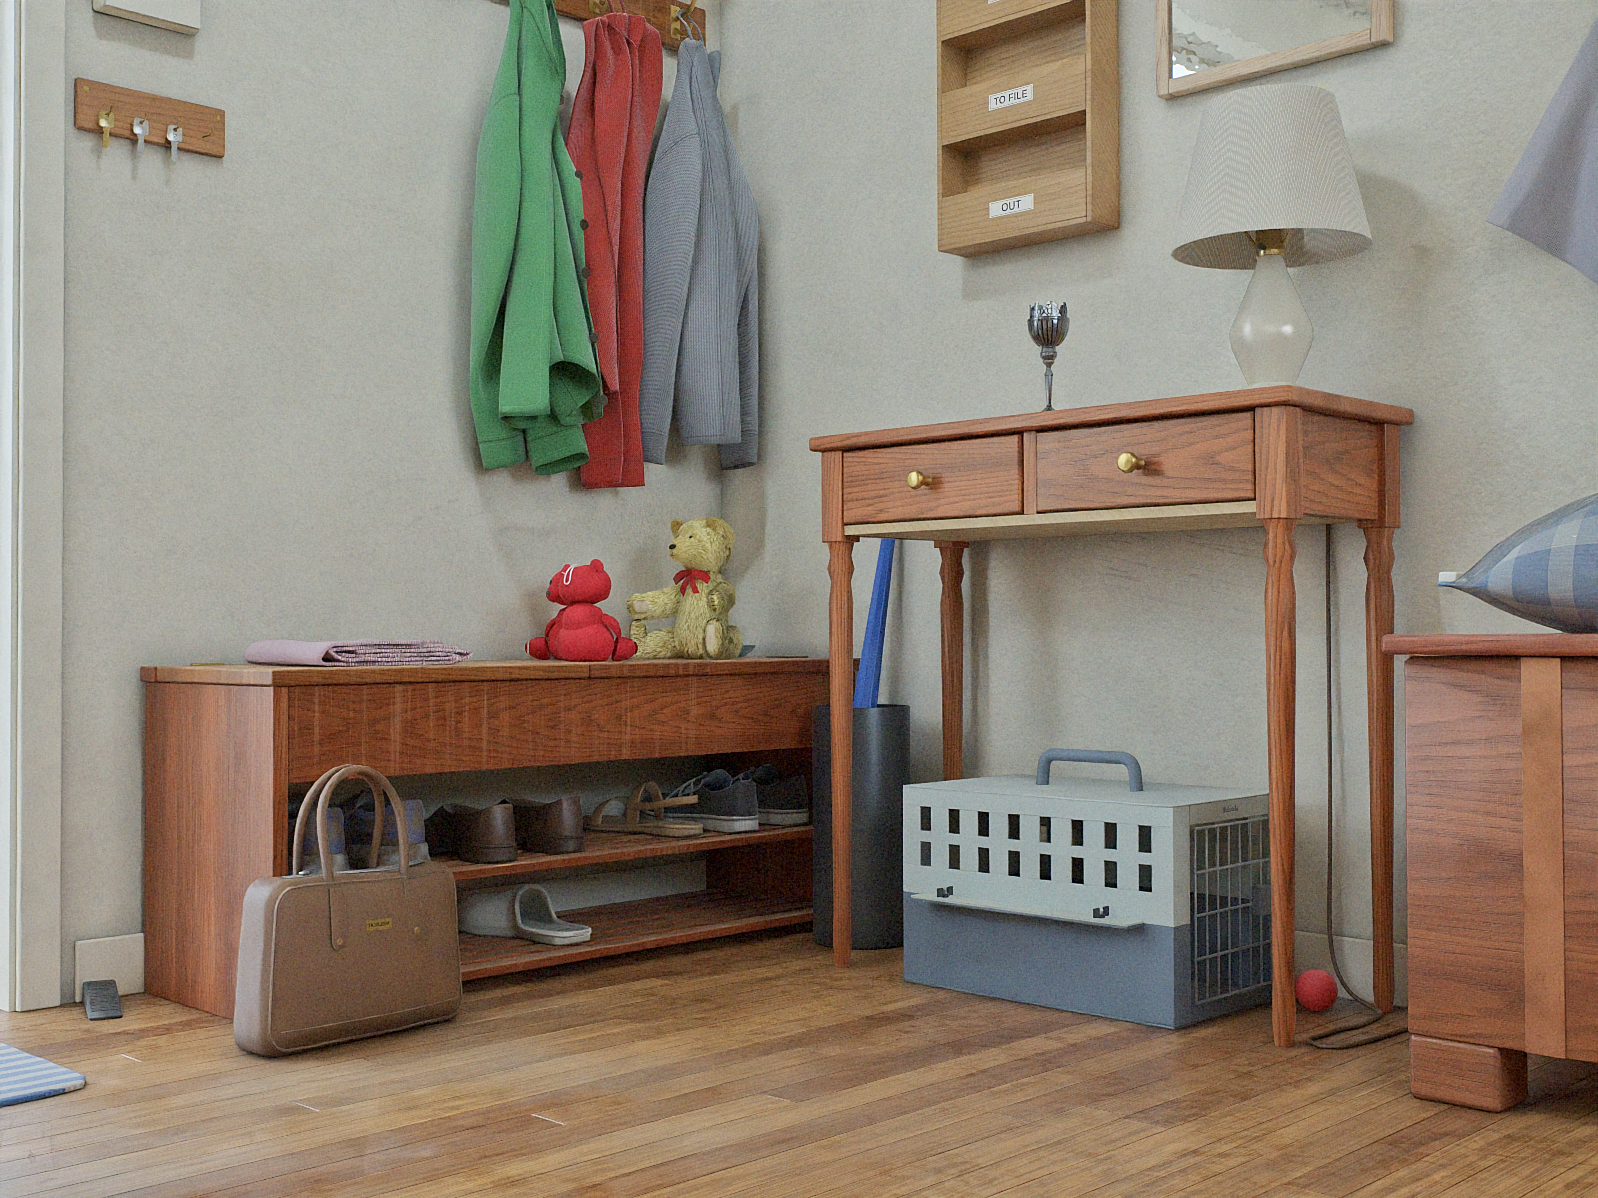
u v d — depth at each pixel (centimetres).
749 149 325.6
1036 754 278.2
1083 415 230.8
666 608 299.0
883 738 279.6
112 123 244.3
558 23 289.3
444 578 285.4
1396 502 232.8
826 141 311.9
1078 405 273.4
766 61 322.8
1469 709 185.0
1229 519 229.6
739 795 287.0
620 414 298.0
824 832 281.6
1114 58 268.1
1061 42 275.5
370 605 275.4
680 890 319.7
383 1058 208.4
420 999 221.4
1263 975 243.6
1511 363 226.3
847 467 262.1
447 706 241.6
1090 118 263.5
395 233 279.8
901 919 281.2
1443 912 186.7
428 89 284.7
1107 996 228.7
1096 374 271.1
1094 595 270.9
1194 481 220.7
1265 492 213.7
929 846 257.3
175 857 240.7
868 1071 201.4
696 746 274.6
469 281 289.9
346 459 272.8
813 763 285.4
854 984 251.2
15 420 236.6
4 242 238.7
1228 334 255.1
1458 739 185.8
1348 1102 187.5
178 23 250.8
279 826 223.1
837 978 255.6
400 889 220.7
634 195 306.3
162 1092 193.2
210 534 256.4
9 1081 195.2
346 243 273.4
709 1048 212.8
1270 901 235.1
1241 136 225.3
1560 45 222.5
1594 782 176.1
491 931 271.6
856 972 260.1
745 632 324.8
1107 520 230.9
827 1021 227.4
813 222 313.9
